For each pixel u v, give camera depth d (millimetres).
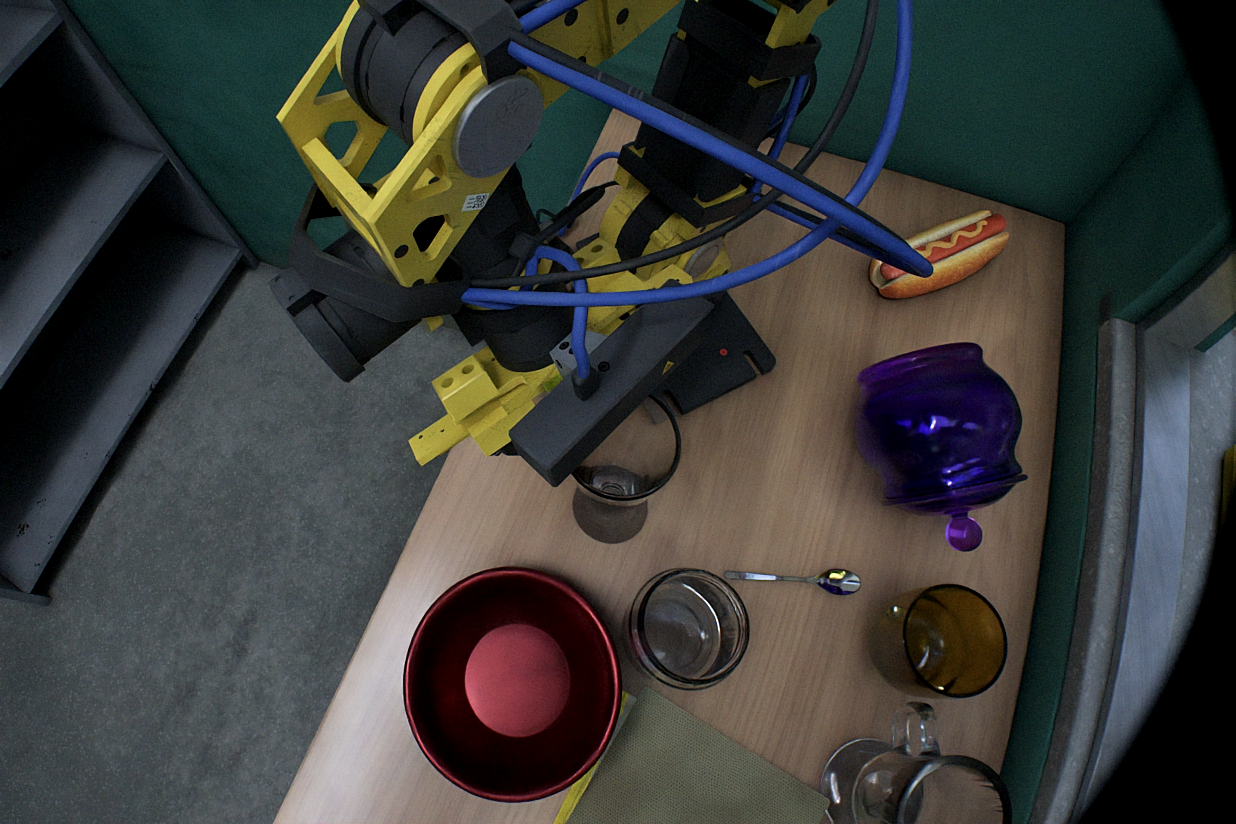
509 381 375
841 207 225
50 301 1258
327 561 1441
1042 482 522
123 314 1696
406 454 1529
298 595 1414
